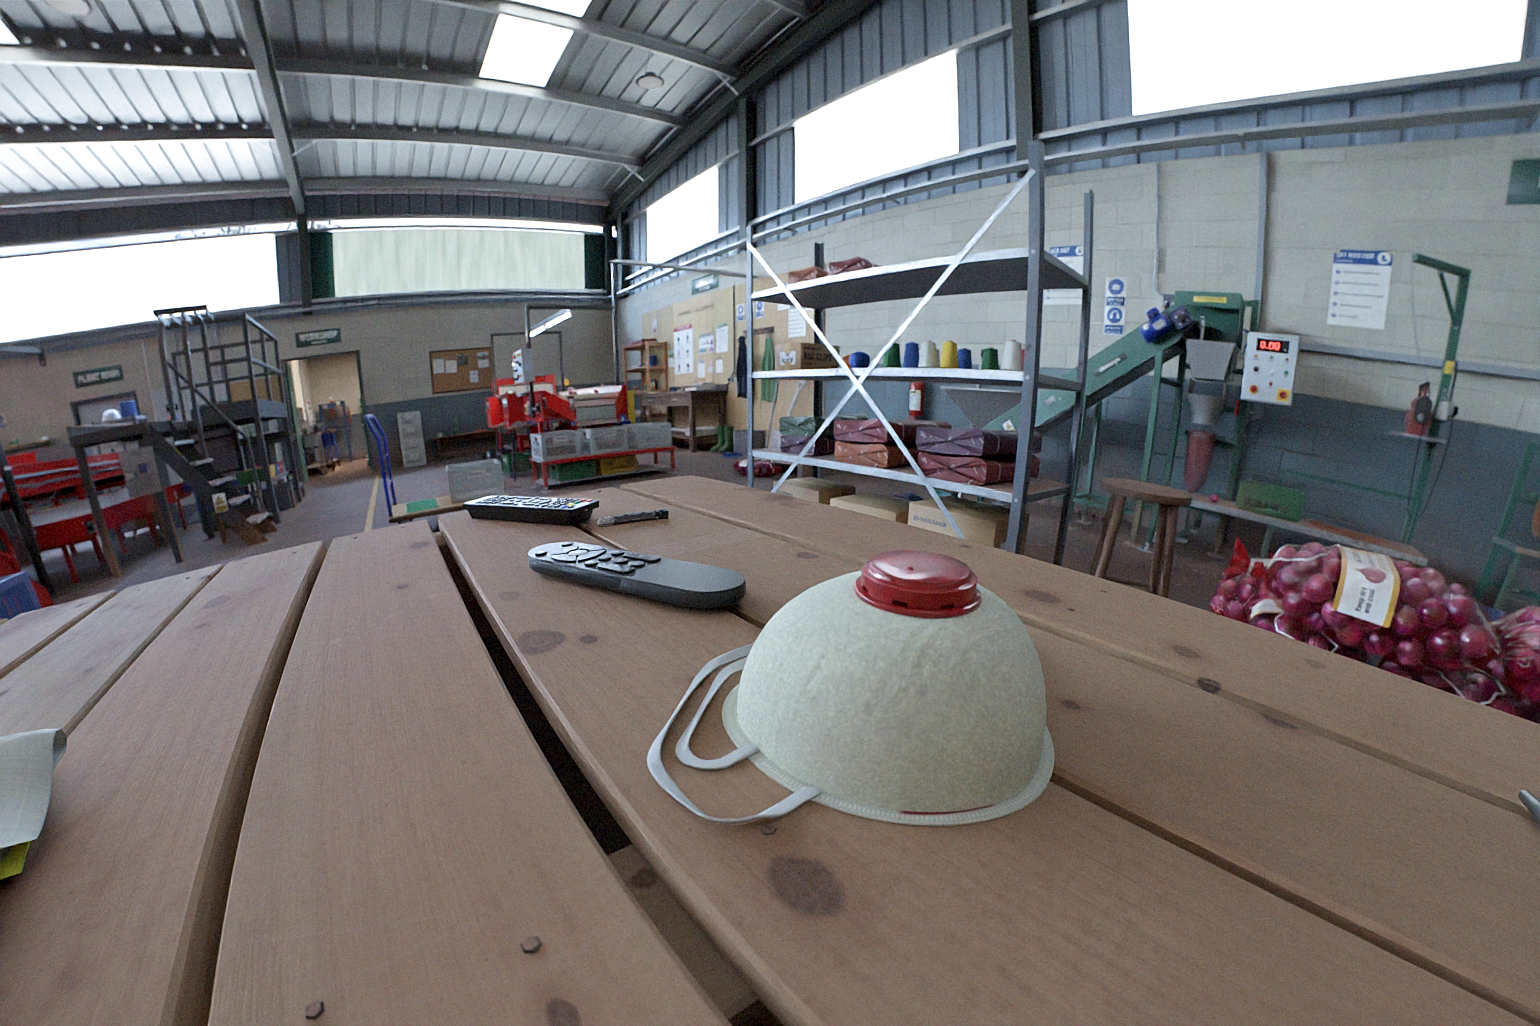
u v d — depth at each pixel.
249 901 0.101
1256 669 0.220
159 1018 0.066
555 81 5.102
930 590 0.162
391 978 0.092
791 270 5.982
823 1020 0.093
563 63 4.779
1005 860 0.132
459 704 0.206
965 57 3.534
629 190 8.308
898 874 0.131
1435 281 1.666
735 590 0.296
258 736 0.187
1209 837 0.128
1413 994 0.066
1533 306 1.314
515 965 0.102
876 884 0.128
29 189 3.075
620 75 5.235
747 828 0.149
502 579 0.352
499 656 0.547
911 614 0.162
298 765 0.158
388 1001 0.087
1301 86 1.857
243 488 4.534
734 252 6.873
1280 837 0.121
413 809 0.146
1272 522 2.334
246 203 5.297
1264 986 0.081
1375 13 1.385
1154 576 1.654
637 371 9.372
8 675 0.184
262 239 5.671
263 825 0.128
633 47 4.721
